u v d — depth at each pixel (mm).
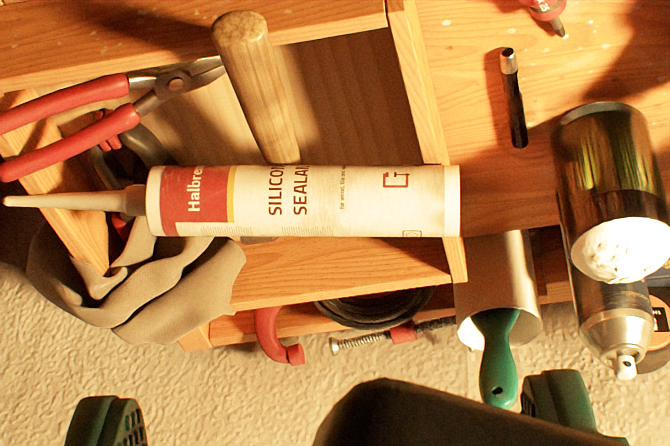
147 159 834
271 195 763
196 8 709
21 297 1249
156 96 770
